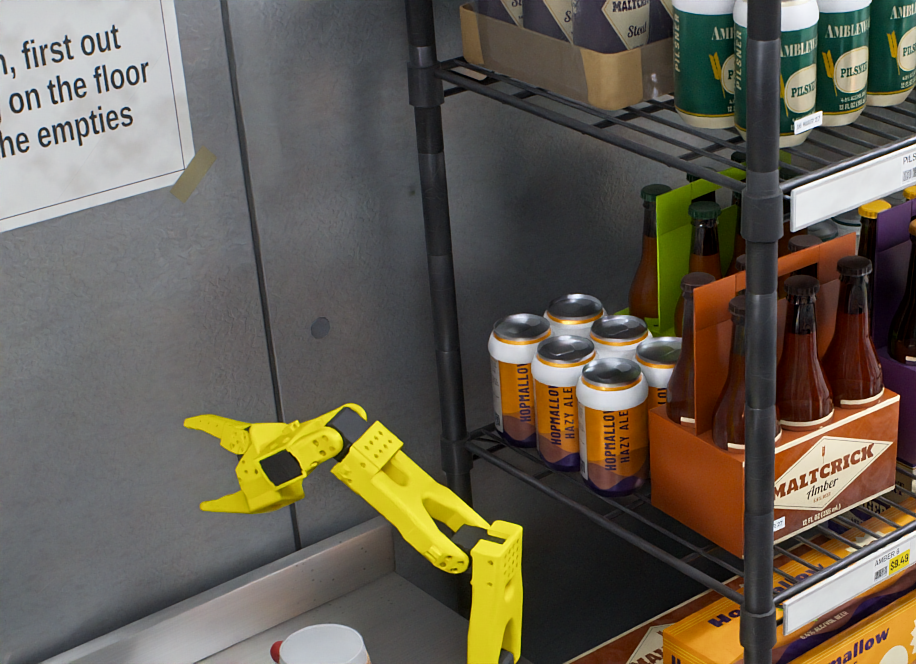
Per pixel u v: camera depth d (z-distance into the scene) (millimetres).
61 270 1626
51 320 1638
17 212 1577
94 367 1684
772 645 1685
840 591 1739
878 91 1625
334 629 1700
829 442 1758
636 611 2326
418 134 1770
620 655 2047
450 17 1804
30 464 1677
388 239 1853
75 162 1596
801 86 1529
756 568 1641
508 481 2091
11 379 1633
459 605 2043
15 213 1576
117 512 1758
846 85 1575
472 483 2055
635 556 2286
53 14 1534
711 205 1848
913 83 1642
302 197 1767
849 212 2124
